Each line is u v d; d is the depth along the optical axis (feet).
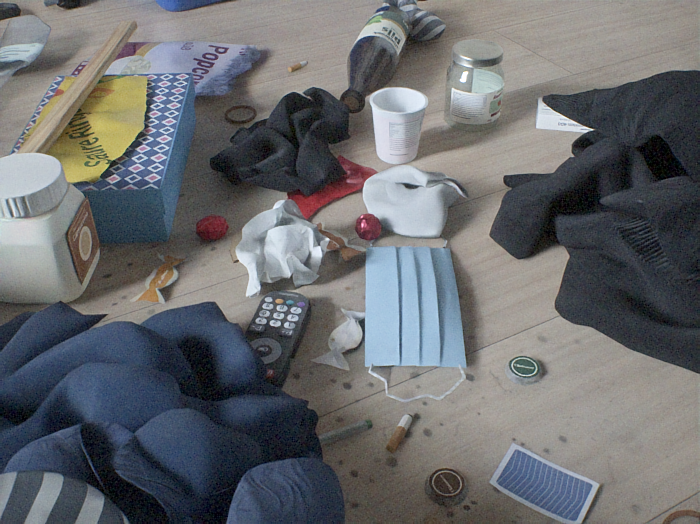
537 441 1.915
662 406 2.005
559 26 4.080
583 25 4.092
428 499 1.783
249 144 2.789
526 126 3.207
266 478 1.359
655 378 2.083
